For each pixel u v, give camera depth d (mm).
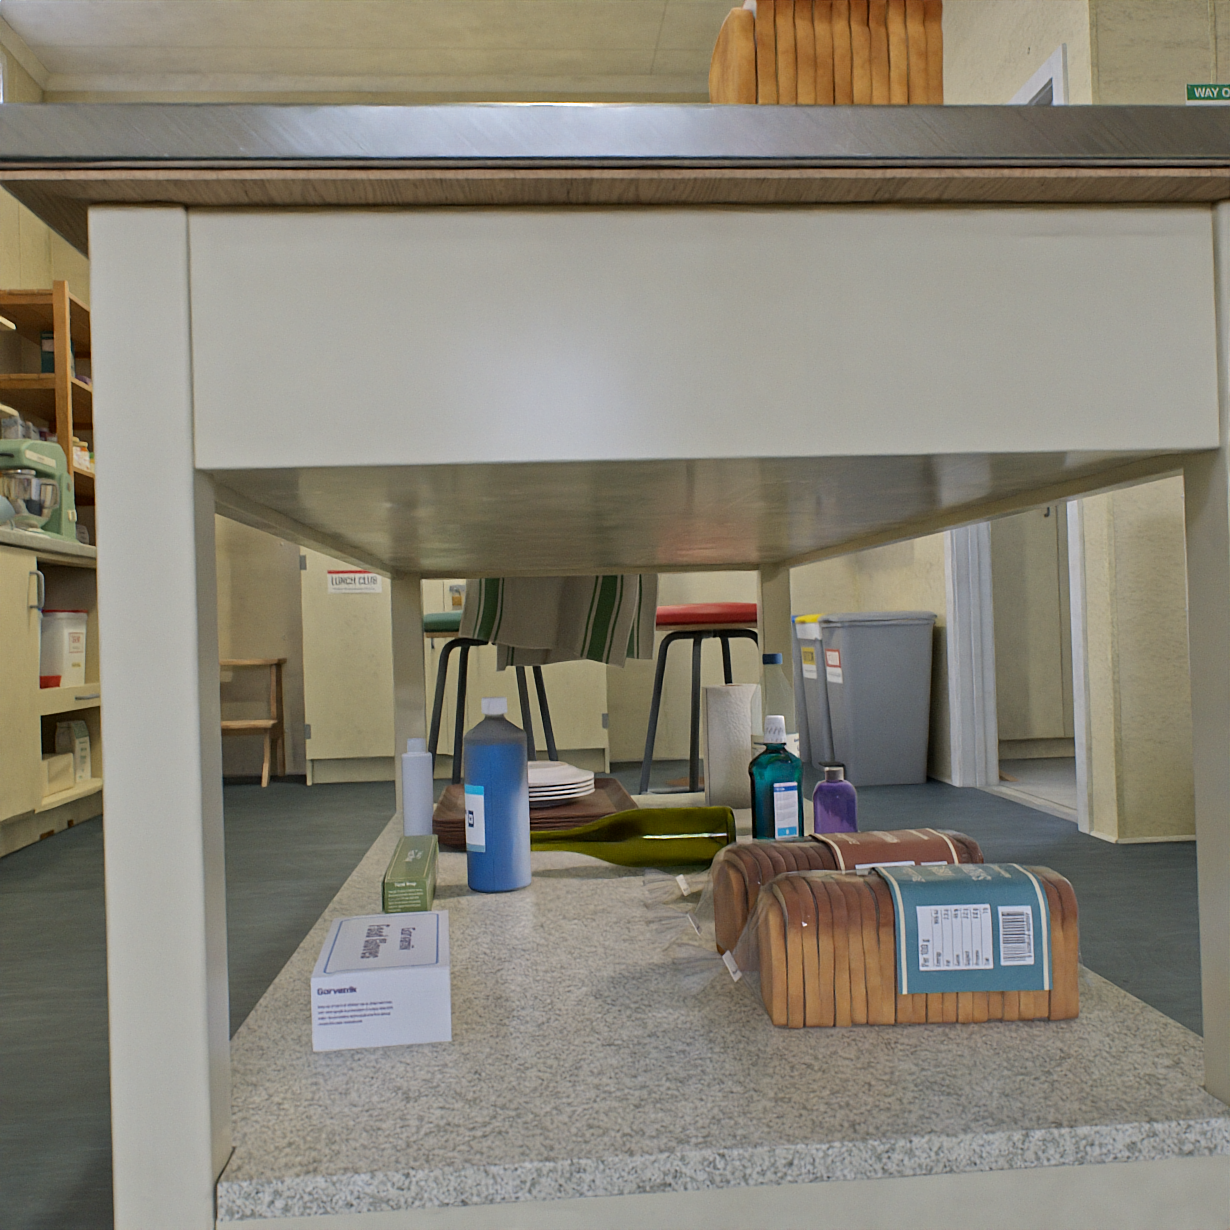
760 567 2457
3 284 4729
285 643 5238
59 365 4286
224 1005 807
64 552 3685
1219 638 834
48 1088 1599
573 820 1905
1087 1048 955
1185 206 825
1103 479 1061
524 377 790
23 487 3803
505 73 5274
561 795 2100
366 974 1008
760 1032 1016
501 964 1248
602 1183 783
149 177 728
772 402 802
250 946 2308
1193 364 824
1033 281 816
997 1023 1020
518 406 789
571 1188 781
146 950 759
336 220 782
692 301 799
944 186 782
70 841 3611
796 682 5063
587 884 1627
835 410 805
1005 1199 807
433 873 1577
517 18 4804
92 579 4239
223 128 720
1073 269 819
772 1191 795
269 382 777
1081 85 3155
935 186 782
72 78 5167
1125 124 762
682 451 797
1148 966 1996
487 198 779
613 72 5296
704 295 799
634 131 739
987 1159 802
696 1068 938
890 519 1493
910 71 812
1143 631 3092
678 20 4859
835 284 806
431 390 785
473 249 788
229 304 776
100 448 761
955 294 812
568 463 800
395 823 2207
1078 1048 955
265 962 2190
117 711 760
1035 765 4725
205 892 769
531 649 2587
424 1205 774
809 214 805
